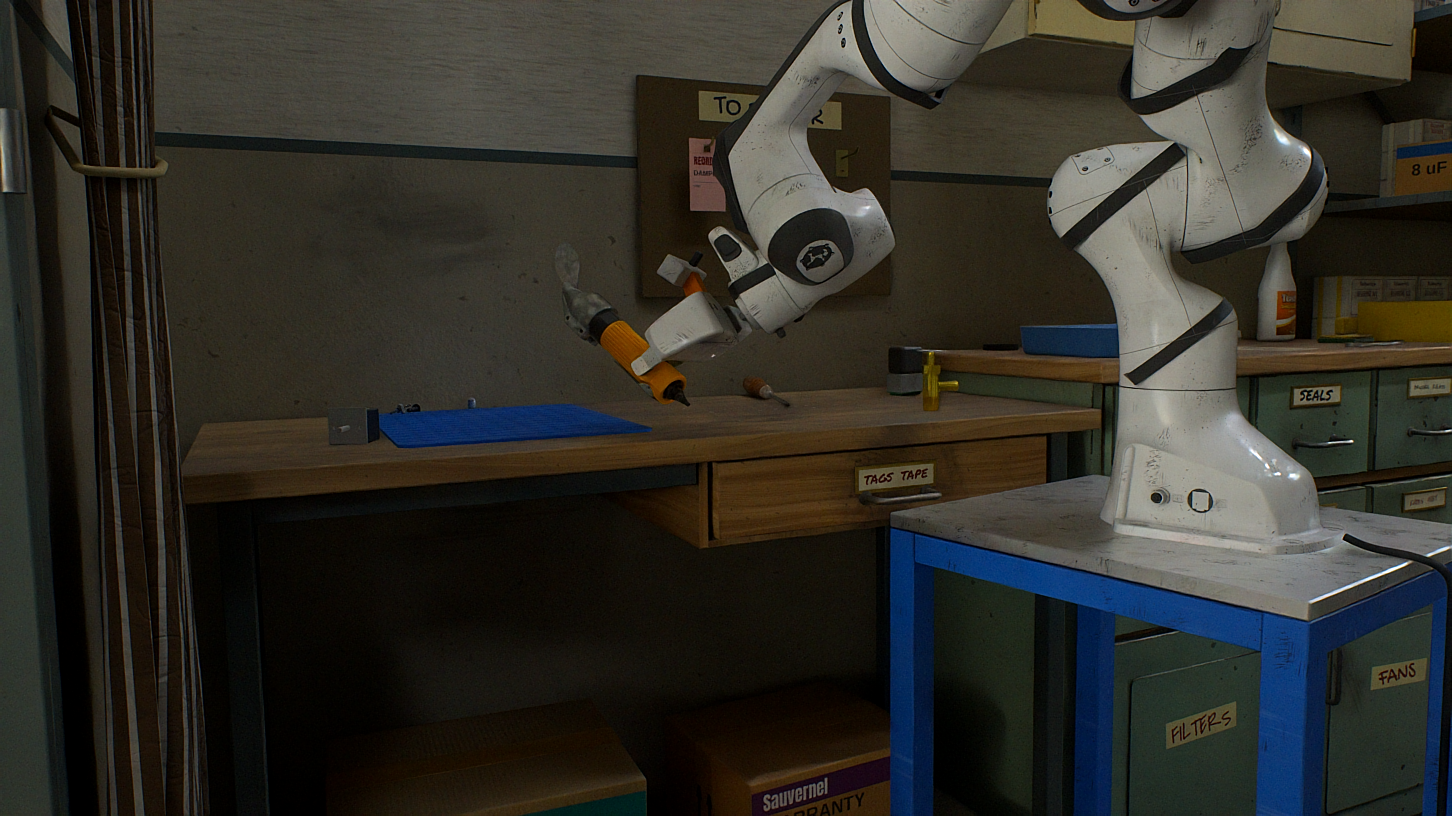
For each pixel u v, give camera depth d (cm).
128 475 73.1
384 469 98.1
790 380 171.8
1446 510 177.3
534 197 151.2
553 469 105.2
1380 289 216.1
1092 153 102.3
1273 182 94.1
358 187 140.8
